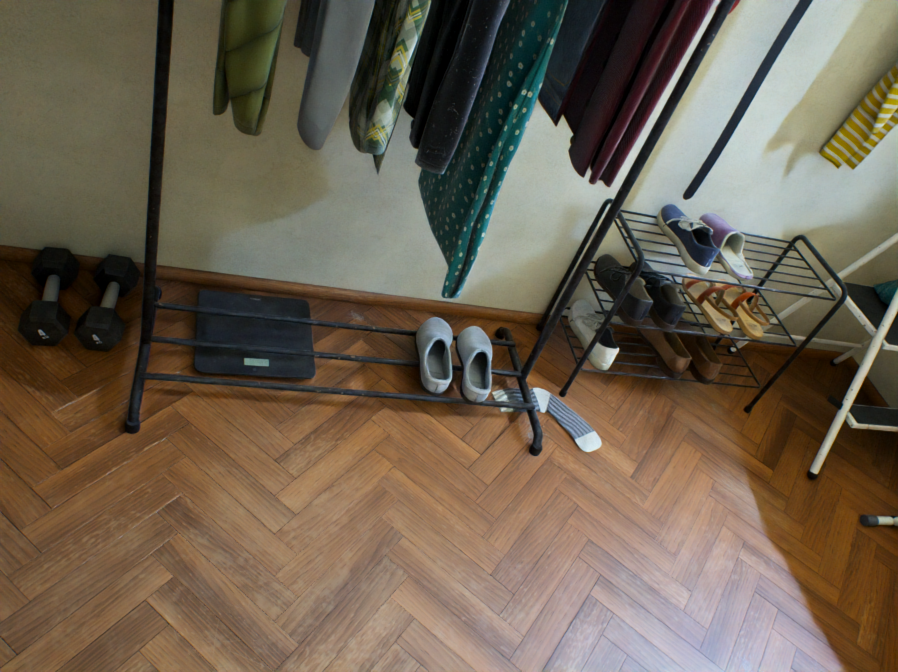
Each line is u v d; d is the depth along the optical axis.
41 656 1.283
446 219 1.625
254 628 1.431
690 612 1.780
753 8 1.783
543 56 1.227
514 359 2.164
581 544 1.824
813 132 2.074
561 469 2.000
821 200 2.260
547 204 2.092
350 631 1.486
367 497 1.727
